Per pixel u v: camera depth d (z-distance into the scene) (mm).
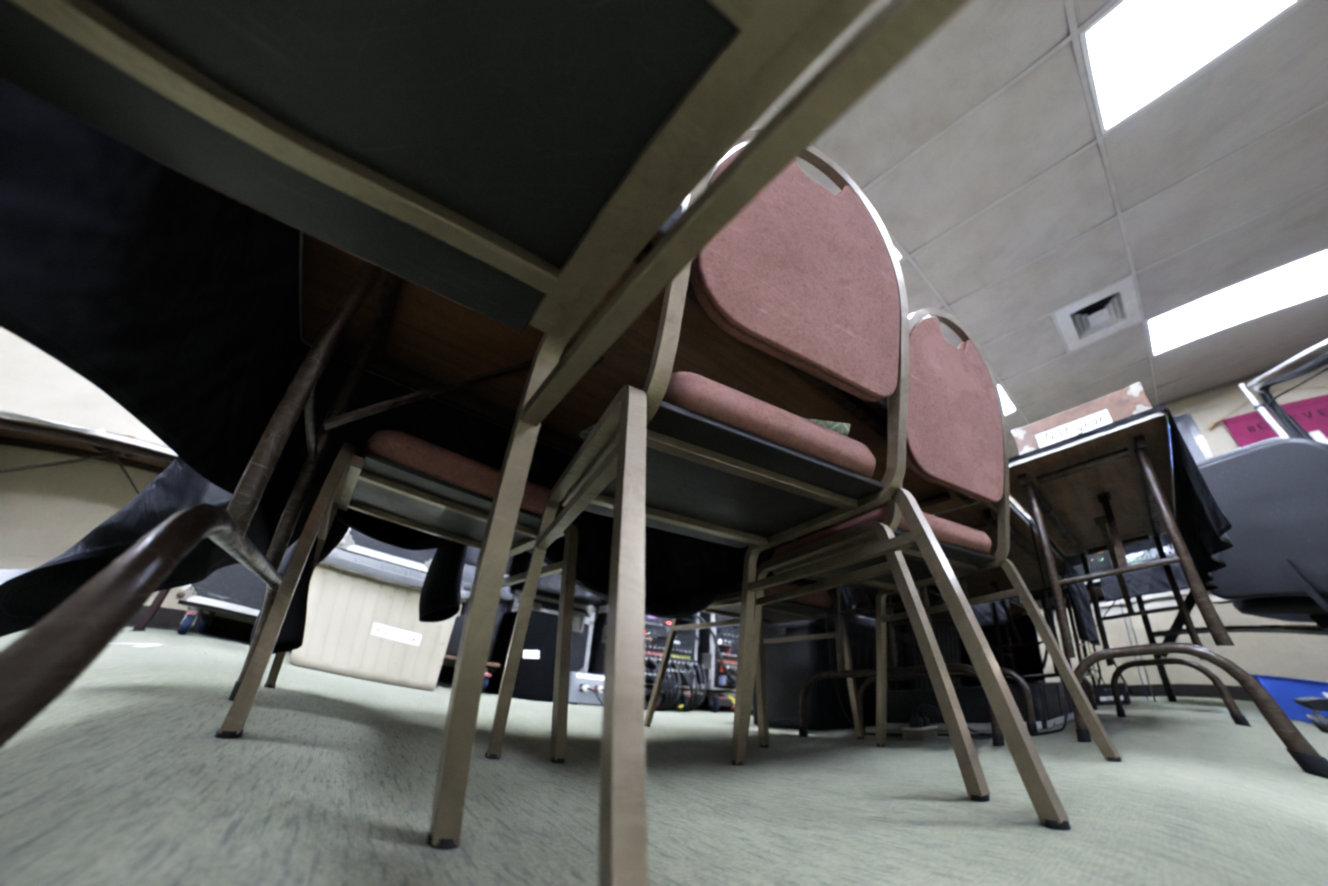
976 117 1919
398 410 971
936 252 2680
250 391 668
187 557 669
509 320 375
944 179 2240
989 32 1592
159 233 339
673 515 750
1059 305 2894
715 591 1353
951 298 2995
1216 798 434
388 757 461
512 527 343
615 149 244
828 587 821
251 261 508
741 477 616
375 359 857
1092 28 1542
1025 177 2143
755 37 178
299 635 716
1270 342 2904
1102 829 325
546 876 237
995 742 928
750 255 550
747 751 955
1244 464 1484
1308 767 641
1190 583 801
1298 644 2666
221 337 509
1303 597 1378
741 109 218
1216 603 2990
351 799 297
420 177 256
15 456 1662
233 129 210
